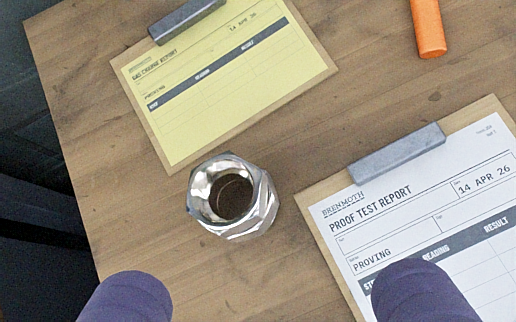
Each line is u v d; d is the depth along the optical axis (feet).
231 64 1.518
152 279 0.309
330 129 1.410
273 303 1.332
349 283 1.290
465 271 1.236
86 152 1.573
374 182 1.336
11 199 2.332
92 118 1.598
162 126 1.522
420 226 1.283
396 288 0.287
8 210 2.394
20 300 2.331
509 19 1.370
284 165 1.416
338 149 1.391
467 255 1.243
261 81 1.482
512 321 1.190
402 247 1.281
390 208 1.310
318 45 1.469
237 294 1.360
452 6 1.414
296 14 1.509
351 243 1.312
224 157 1.213
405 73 1.399
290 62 1.475
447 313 0.257
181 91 1.536
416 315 0.260
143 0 1.660
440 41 1.349
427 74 1.384
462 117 1.326
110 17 1.674
